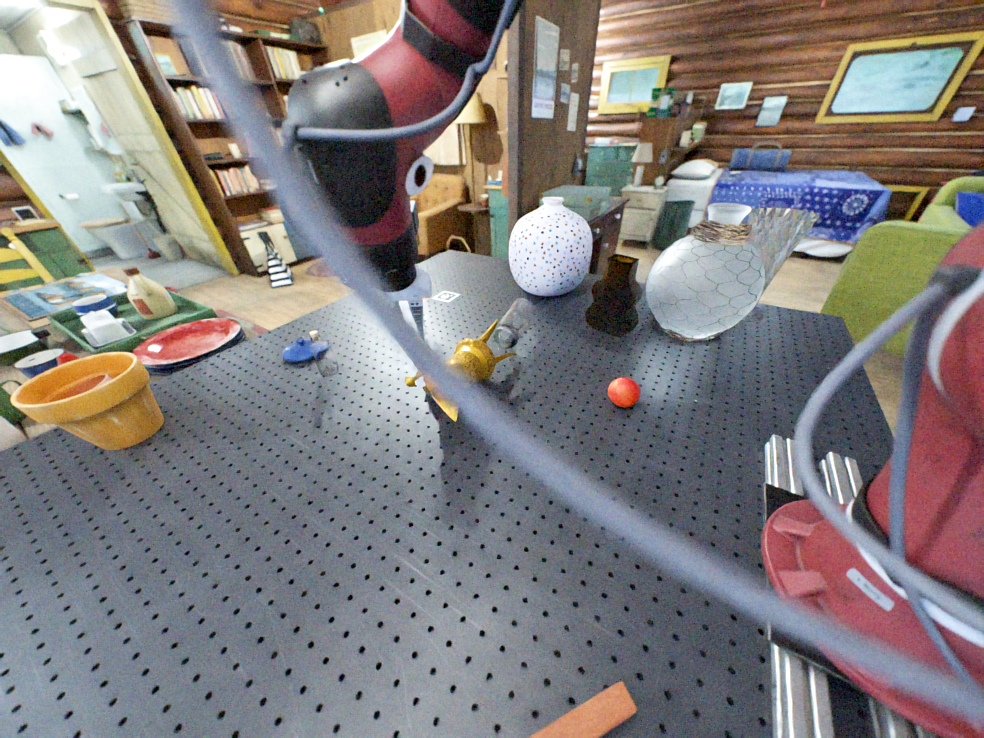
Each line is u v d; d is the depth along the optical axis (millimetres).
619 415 600
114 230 4010
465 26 276
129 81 2669
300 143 253
